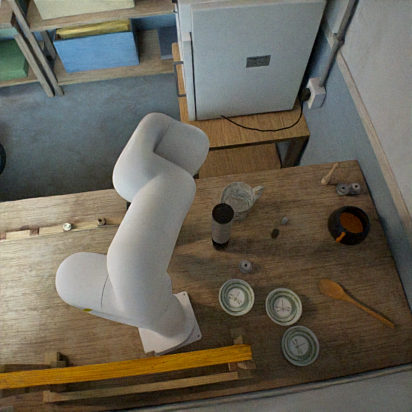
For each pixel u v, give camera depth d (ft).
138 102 7.698
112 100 7.733
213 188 3.502
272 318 2.884
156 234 1.374
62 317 2.986
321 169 3.576
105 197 3.476
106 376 1.987
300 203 3.415
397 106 2.832
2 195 6.753
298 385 2.731
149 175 1.531
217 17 3.490
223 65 4.087
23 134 7.376
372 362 2.790
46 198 3.481
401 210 2.942
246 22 3.587
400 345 2.838
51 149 7.195
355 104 3.500
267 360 2.818
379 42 2.939
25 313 3.002
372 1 2.935
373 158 3.329
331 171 3.298
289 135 4.876
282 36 3.809
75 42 6.895
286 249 3.215
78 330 2.939
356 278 3.091
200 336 2.888
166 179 1.545
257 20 3.580
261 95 4.652
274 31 3.734
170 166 1.599
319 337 2.886
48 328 2.947
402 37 2.616
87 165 7.015
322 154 4.552
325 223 3.321
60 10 6.129
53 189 6.791
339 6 3.540
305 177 3.539
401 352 2.814
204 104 4.662
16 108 7.692
